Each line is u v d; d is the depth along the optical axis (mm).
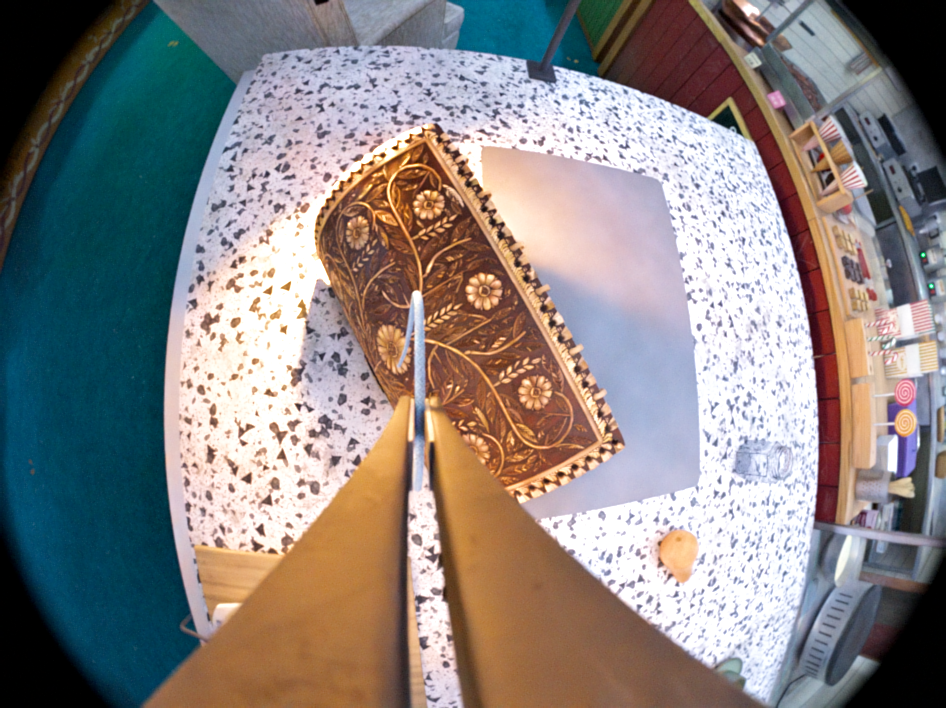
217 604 350
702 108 1059
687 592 502
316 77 509
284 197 468
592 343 523
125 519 935
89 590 791
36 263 924
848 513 563
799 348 649
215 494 390
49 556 741
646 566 493
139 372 1050
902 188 1027
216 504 388
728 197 664
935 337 1028
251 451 411
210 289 427
